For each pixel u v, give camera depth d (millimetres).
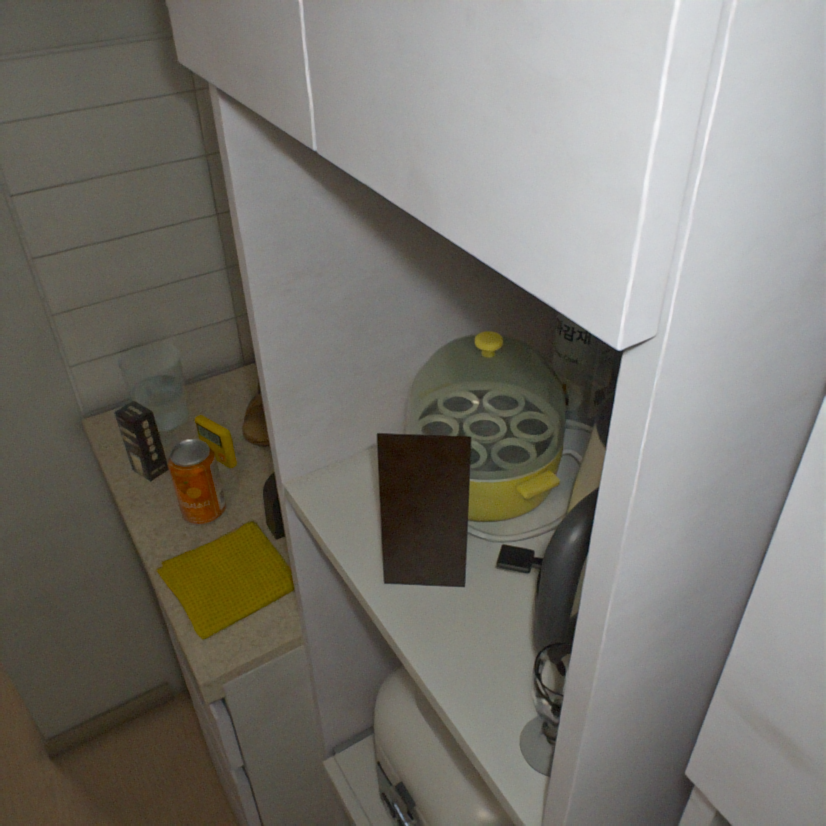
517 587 703
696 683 471
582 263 258
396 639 661
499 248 297
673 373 279
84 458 1424
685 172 229
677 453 311
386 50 319
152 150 1209
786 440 359
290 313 714
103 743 1795
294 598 1048
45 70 1079
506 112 266
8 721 1843
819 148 256
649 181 223
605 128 229
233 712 1006
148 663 1785
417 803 876
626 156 226
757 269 273
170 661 1820
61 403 1345
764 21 212
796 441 366
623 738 452
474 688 623
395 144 338
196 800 1687
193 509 1128
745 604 444
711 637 443
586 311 265
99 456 1288
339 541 751
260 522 1161
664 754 511
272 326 711
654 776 525
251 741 1060
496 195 287
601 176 237
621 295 247
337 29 348
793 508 309
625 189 231
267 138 618
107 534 1538
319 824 1281
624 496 315
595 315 261
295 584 929
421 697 919
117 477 1246
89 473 1446
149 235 1275
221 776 1419
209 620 1008
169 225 1285
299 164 643
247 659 974
